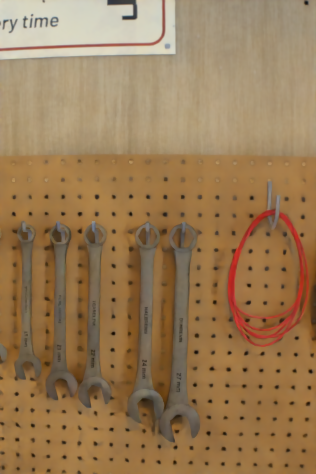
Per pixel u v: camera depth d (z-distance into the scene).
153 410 0.989
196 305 0.951
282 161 0.895
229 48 0.904
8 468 1.045
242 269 0.931
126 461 1.015
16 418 1.027
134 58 0.929
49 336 0.996
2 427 1.034
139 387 0.944
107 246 0.958
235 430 0.973
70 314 0.984
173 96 0.930
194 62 0.916
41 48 0.945
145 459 1.004
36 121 0.969
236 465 0.982
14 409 1.025
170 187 0.928
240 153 0.928
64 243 0.934
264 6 0.884
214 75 0.914
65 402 1.009
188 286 0.915
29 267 0.950
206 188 0.920
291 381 0.946
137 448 1.003
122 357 0.983
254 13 0.889
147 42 0.919
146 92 0.935
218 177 0.914
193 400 1.002
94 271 0.935
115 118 0.949
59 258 0.941
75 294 0.978
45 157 0.950
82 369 0.996
